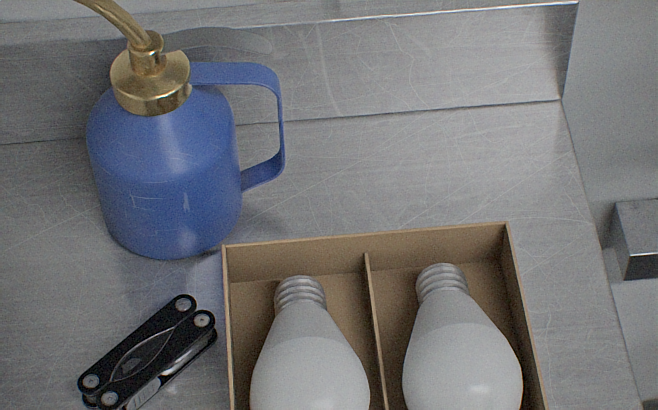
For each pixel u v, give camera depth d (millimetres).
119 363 687
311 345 644
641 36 803
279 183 775
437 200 766
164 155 684
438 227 711
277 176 743
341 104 795
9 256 746
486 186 772
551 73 791
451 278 698
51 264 743
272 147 791
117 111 687
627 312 1042
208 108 698
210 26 739
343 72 774
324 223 757
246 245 706
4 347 711
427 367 640
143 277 737
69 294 731
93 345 711
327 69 770
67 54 741
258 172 750
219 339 712
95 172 711
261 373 644
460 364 634
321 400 626
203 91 701
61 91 764
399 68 775
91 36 735
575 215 759
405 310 720
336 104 794
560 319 717
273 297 725
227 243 750
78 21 742
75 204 767
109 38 736
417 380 643
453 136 795
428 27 752
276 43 750
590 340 709
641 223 917
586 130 866
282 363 638
